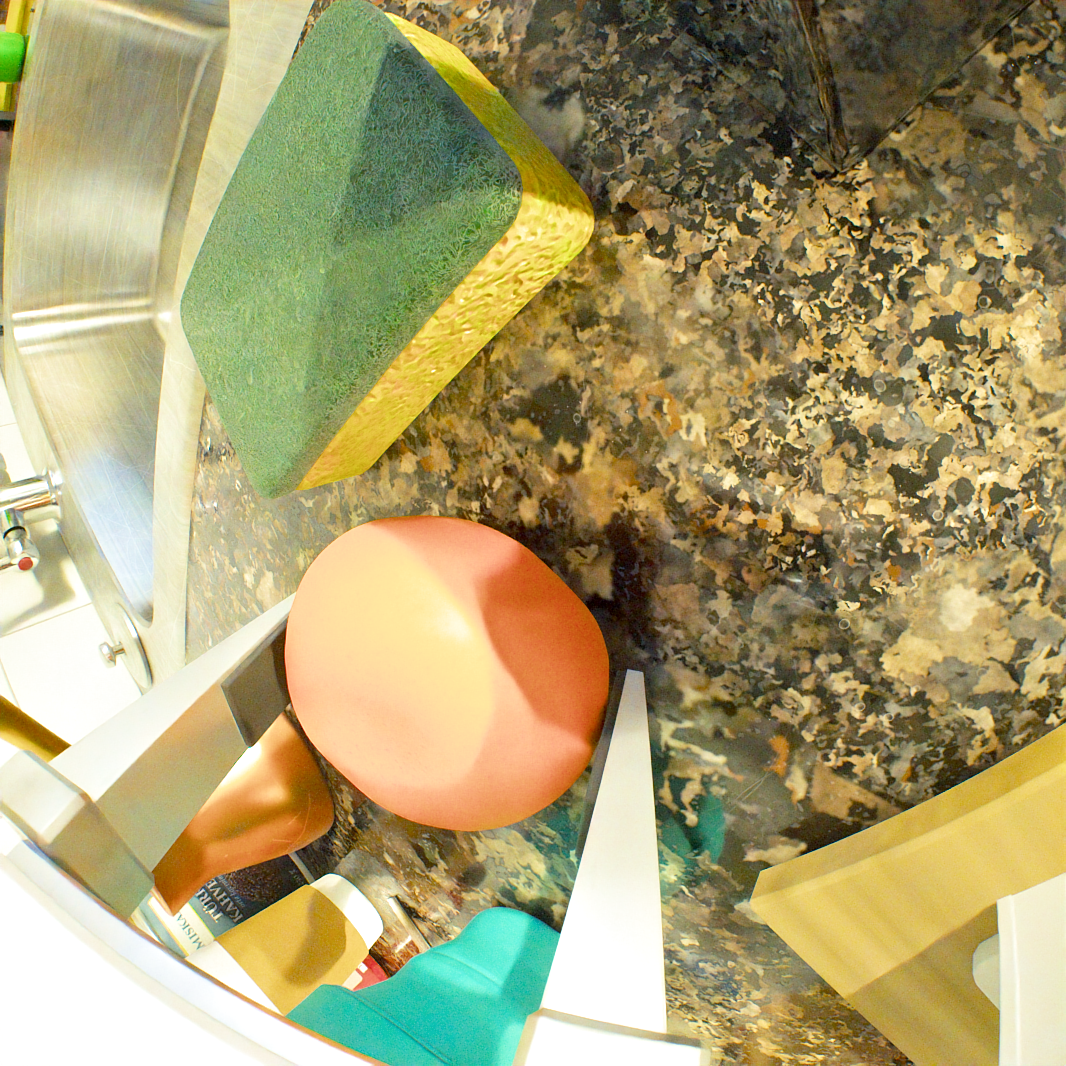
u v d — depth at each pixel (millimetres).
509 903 172
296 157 89
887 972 87
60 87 326
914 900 81
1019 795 68
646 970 56
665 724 117
